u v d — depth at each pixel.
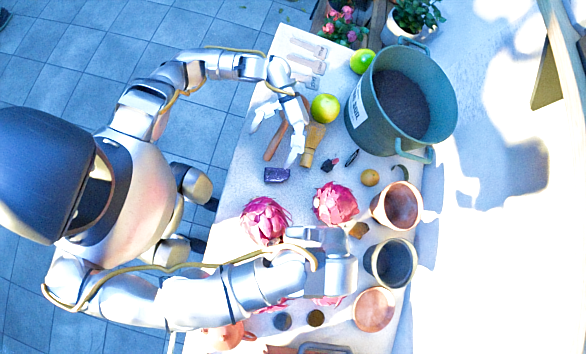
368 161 0.748
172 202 0.539
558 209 0.374
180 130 1.443
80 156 0.177
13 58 1.175
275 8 1.776
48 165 0.156
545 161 0.421
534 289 0.374
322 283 0.283
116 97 1.363
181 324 0.275
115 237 0.327
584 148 0.219
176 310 0.272
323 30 0.991
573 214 0.343
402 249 0.656
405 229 0.627
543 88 0.396
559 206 0.373
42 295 1.046
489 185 0.551
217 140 1.494
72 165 0.171
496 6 0.613
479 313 0.470
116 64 1.392
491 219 0.521
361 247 0.695
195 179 0.759
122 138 0.340
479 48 0.669
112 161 0.321
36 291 1.039
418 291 0.675
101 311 0.273
